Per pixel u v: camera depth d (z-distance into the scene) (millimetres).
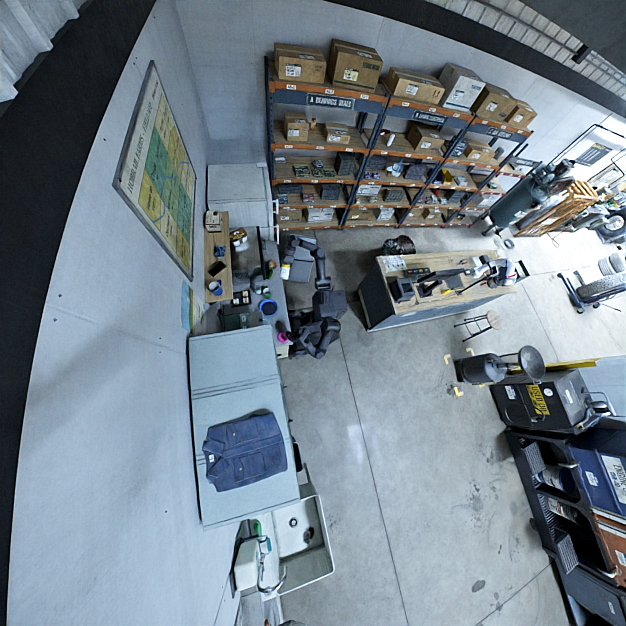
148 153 864
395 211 4355
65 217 432
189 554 712
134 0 744
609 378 2300
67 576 316
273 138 2090
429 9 1638
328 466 2512
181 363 1006
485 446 2982
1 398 274
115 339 583
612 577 1859
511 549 2517
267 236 2431
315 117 2404
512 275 2423
